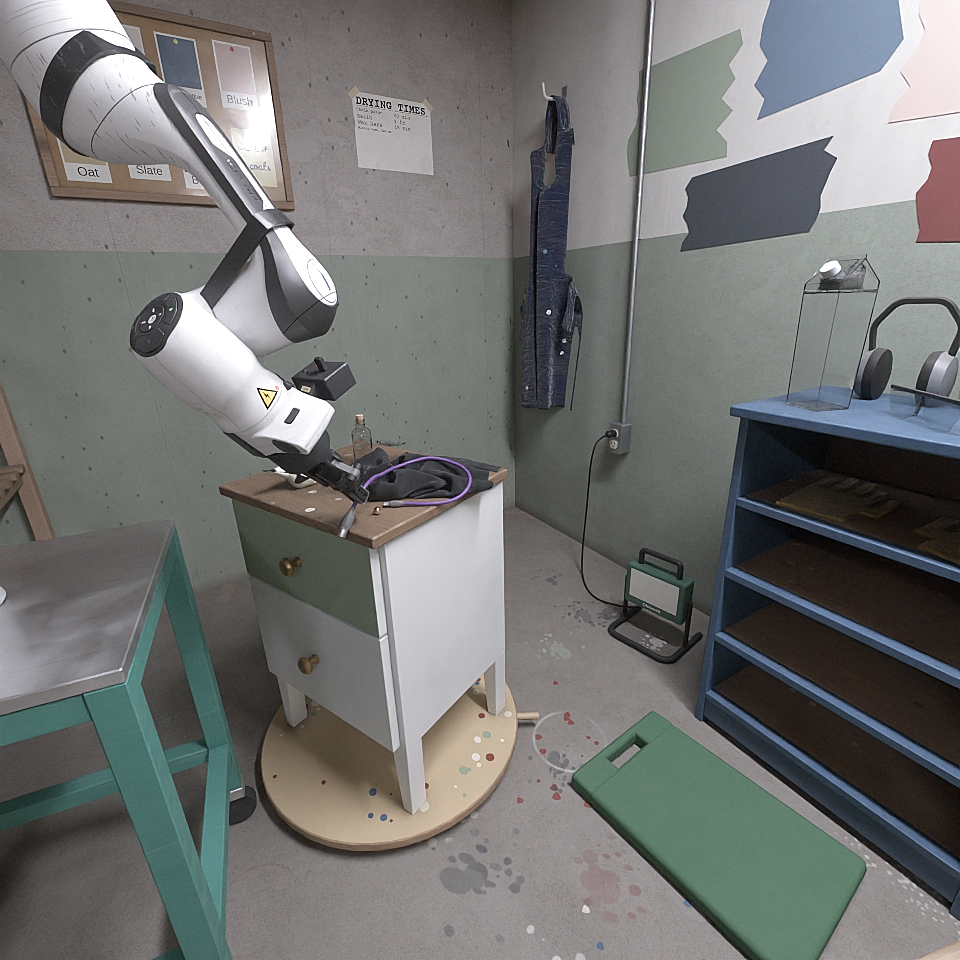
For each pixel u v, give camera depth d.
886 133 0.968
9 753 1.146
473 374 2.120
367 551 0.738
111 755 0.478
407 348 1.937
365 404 1.912
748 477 0.985
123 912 0.836
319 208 1.645
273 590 0.951
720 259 1.307
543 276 1.779
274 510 0.840
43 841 0.952
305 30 1.492
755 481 1.003
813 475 1.091
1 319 1.328
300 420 0.553
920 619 0.864
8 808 0.796
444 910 0.828
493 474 0.950
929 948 0.759
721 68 1.207
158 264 1.468
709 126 1.261
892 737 0.827
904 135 0.946
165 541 0.711
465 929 0.802
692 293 1.396
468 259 1.964
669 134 1.359
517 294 2.090
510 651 1.437
